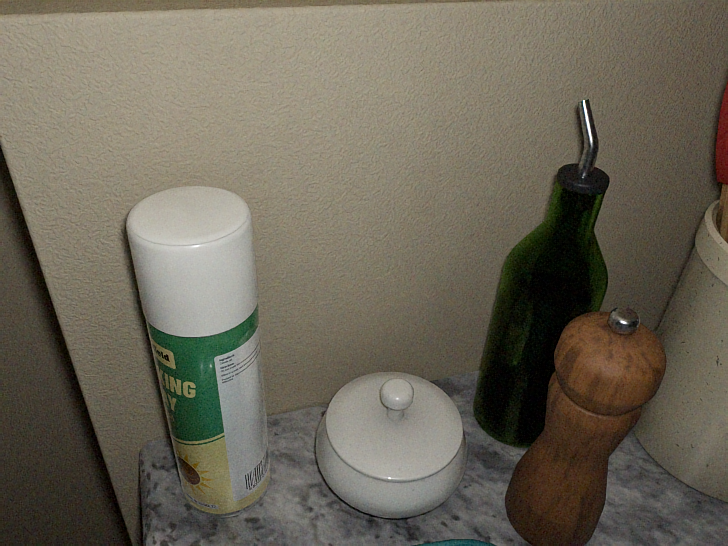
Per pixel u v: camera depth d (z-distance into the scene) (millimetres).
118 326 355
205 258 262
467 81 335
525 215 407
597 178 327
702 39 370
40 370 550
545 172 391
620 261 467
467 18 314
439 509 384
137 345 367
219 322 284
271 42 290
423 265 404
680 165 427
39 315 517
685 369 379
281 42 291
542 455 344
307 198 346
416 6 303
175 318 278
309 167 335
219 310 280
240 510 373
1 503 629
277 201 341
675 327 387
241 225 271
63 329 344
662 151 414
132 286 342
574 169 335
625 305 502
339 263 380
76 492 655
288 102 309
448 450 359
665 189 437
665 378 398
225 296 278
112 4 273
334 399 388
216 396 311
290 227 353
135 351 369
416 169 358
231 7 278
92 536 705
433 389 397
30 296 505
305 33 292
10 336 520
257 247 354
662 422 405
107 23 263
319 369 430
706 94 397
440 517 379
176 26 272
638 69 368
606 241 449
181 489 383
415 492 348
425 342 449
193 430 325
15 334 521
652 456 420
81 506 670
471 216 393
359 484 351
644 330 296
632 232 452
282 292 379
